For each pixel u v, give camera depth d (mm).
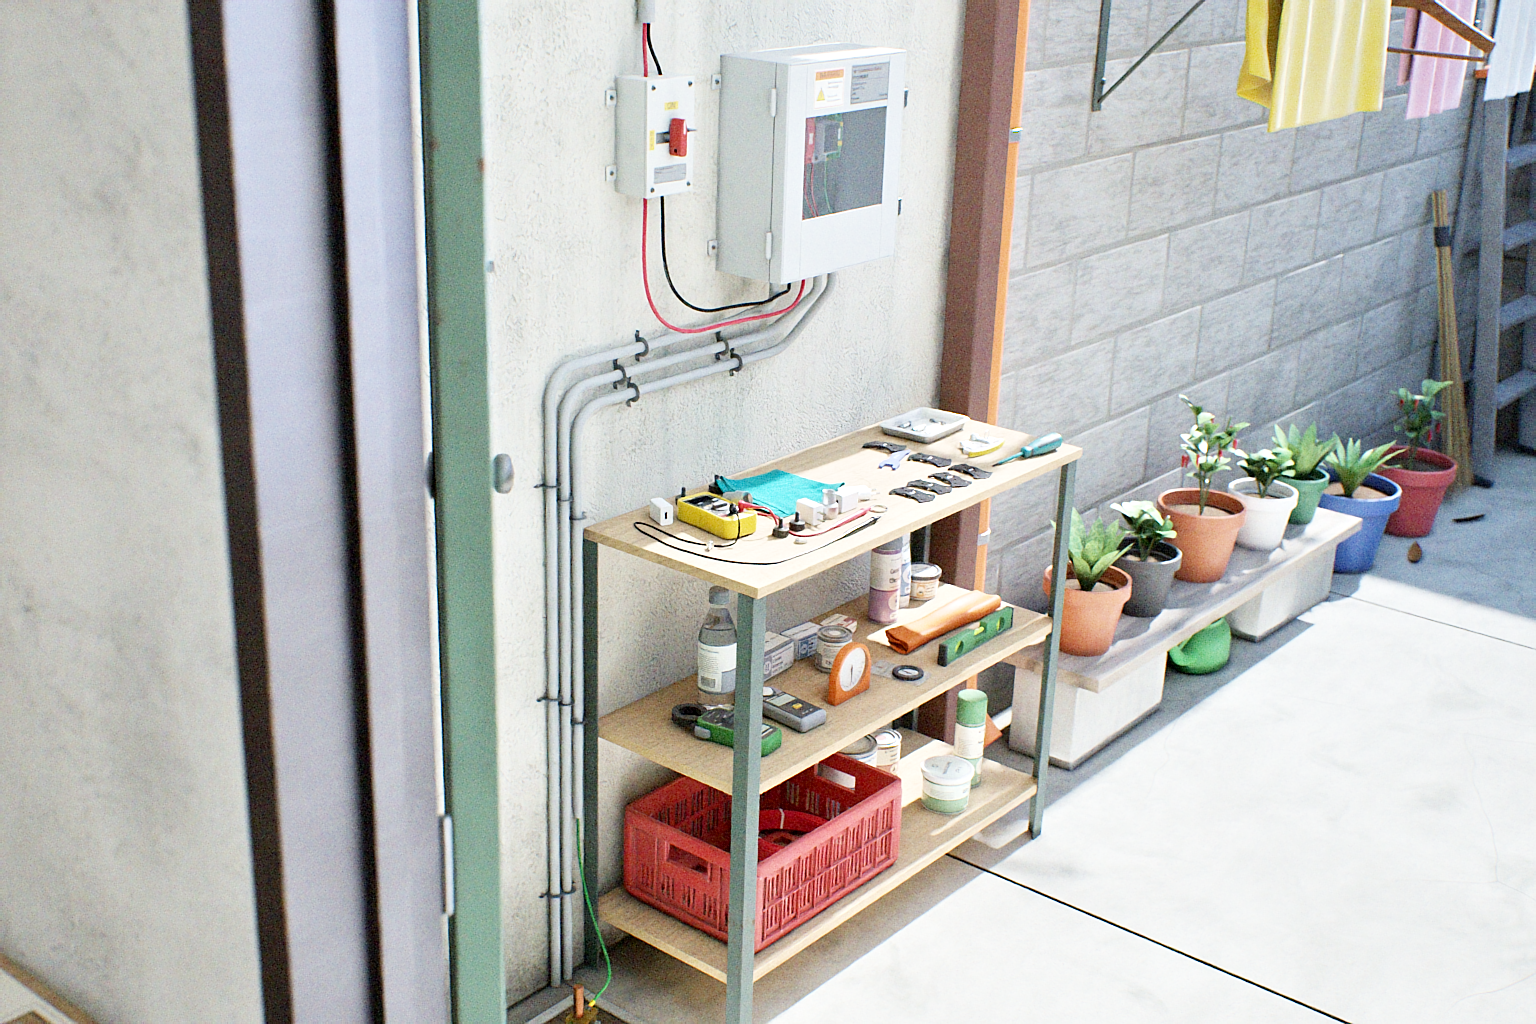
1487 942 3291
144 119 1232
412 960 1498
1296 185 4597
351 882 1423
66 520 1438
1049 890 3408
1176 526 4179
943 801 3406
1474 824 3687
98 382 1355
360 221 1256
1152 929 3297
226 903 1431
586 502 2862
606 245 2753
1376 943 3277
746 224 2893
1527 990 3156
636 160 2693
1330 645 4490
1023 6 3309
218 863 1423
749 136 2844
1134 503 4062
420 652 1418
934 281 3455
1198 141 4137
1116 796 3750
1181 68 3991
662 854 3045
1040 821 3581
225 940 1447
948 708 3706
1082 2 3613
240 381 1239
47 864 1614
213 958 1466
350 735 1384
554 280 2688
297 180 1223
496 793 1492
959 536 3574
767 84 2796
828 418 3302
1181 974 3169
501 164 2553
